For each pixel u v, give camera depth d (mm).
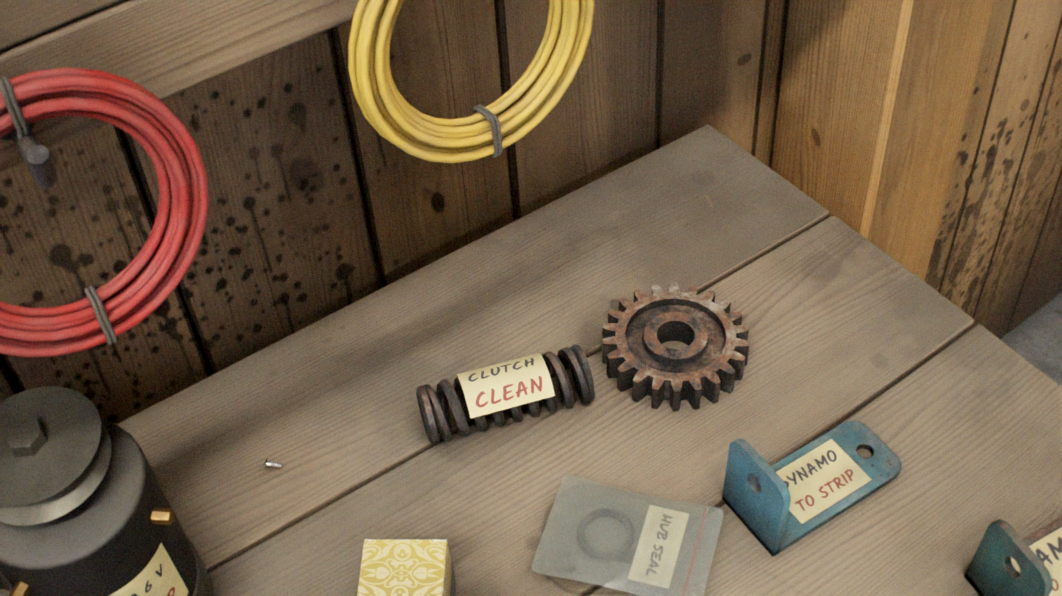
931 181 1103
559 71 535
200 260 807
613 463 767
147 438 805
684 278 889
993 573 651
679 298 843
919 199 1110
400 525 742
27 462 552
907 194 1087
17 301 732
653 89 992
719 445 772
